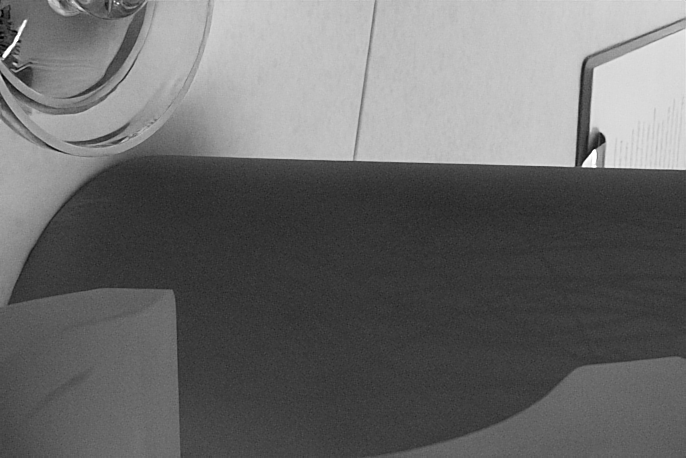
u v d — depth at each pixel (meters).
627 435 0.120
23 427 0.140
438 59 0.718
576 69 0.928
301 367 0.367
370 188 0.417
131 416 0.164
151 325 0.169
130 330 0.161
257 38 0.553
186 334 0.393
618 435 0.119
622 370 0.147
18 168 0.437
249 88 0.554
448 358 0.346
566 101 0.920
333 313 0.372
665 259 0.345
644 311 0.333
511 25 0.805
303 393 0.363
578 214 0.374
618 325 0.332
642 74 1.063
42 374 0.144
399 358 0.353
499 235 0.374
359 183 0.423
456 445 0.114
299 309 0.378
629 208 0.372
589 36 0.941
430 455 0.112
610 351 0.327
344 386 0.357
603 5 0.958
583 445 0.116
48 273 0.435
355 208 0.406
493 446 0.114
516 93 0.831
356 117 0.644
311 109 0.604
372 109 0.658
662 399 0.136
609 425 0.122
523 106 0.846
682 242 0.350
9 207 0.436
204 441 0.377
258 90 0.561
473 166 0.432
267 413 0.366
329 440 0.352
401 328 0.359
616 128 1.023
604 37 0.973
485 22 0.768
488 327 0.347
